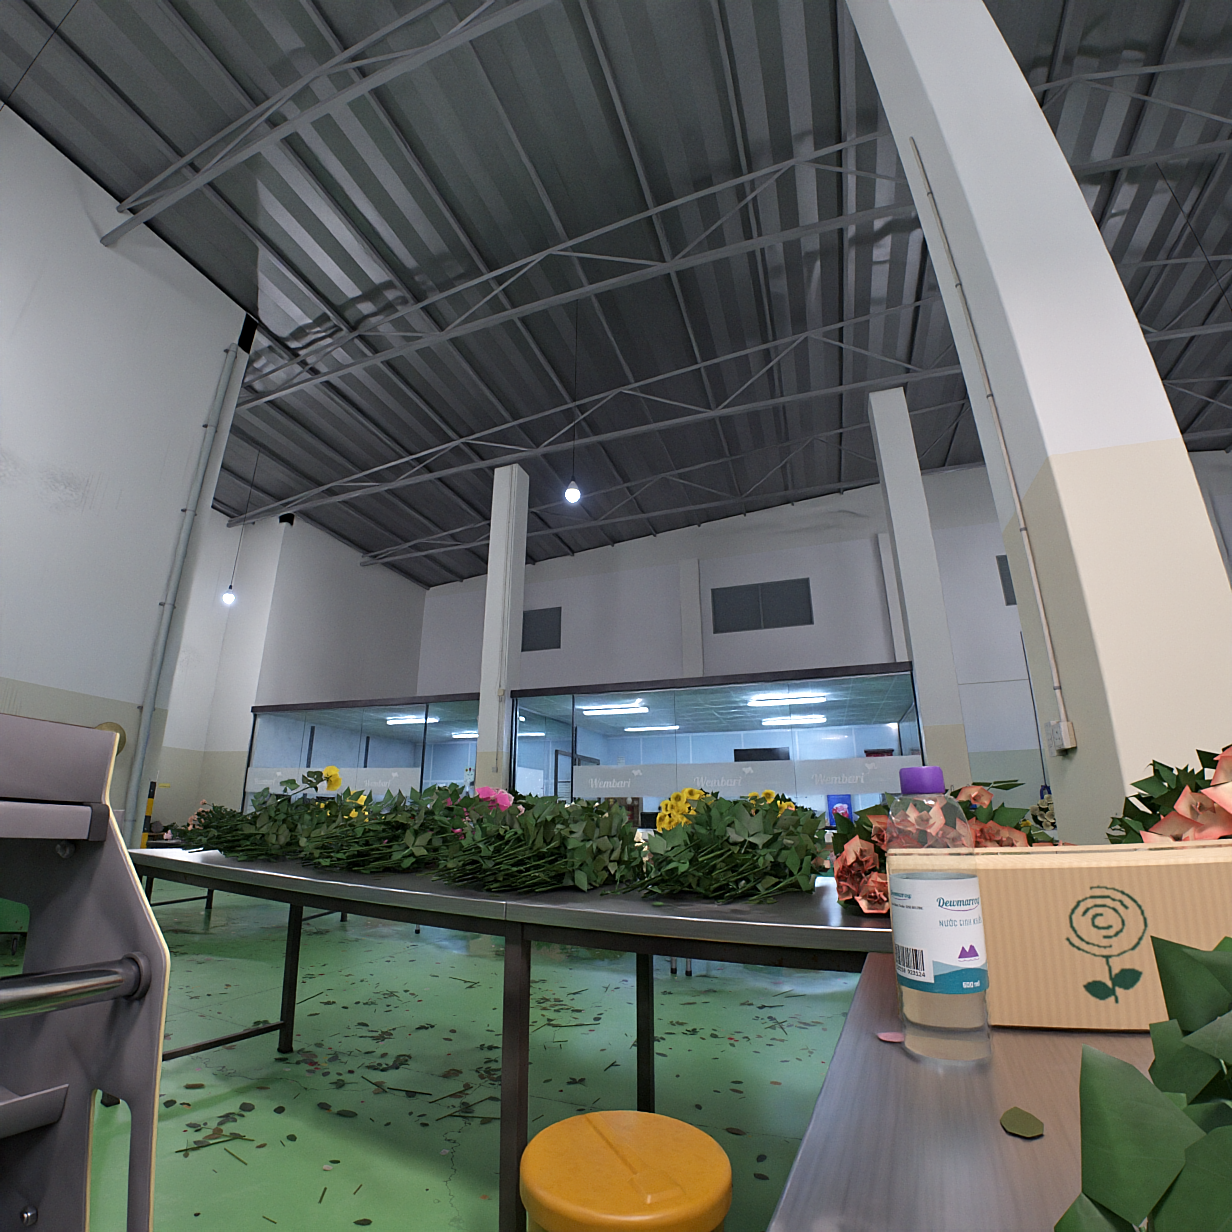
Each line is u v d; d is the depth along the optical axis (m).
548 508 14.586
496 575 10.675
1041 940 0.444
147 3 4.725
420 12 5.089
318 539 14.437
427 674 17.584
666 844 1.304
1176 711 1.558
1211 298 8.304
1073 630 1.828
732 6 5.342
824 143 6.730
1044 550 2.001
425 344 8.180
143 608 6.657
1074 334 1.942
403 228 7.455
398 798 1.767
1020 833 0.896
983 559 13.067
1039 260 2.058
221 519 13.406
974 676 12.498
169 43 5.104
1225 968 0.186
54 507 5.794
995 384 2.274
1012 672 12.246
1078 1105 0.306
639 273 7.087
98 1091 1.707
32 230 5.580
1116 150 6.542
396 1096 1.912
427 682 17.504
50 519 5.750
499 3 5.207
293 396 10.165
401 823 1.666
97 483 6.243
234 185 6.625
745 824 1.342
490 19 4.489
